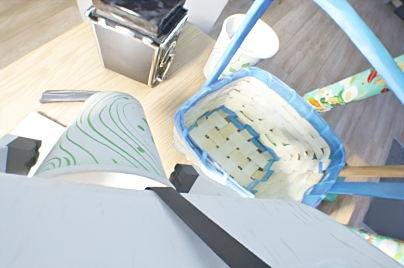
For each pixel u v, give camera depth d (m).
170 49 0.233
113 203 0.051
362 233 0.206
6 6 0.949
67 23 1.028
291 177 0.245
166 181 0.092
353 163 0.381
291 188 0.225
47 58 0.258
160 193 0.063
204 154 0.164
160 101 0.292
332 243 0.068
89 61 0.274
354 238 0.071
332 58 1.627
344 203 0.352
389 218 1.413
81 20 1.055
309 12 1.700
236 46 0.140
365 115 1.588
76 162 0.077
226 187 0.104
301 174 0.240
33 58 0.253
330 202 0.342
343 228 0.077
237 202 0.076
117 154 0.087
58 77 0.257
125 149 0.093
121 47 0.202
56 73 0.258
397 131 1.693
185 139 0.166
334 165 0.212
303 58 1.507
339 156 0.218
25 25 0.959
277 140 0.280
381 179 1.473
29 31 0.959
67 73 0.262
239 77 0.218
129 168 0.079
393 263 0.057
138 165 0.088
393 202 1.465
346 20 0.080
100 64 0.278
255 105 0.265
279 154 0.294
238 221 0.063
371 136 1.551
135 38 0.180
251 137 0.304
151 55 0.200
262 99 0.250
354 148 1.453
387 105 1.733
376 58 0.083
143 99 0.285
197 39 0.336
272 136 0.280
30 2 0.991
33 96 0.243
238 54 0.227
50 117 0.244
